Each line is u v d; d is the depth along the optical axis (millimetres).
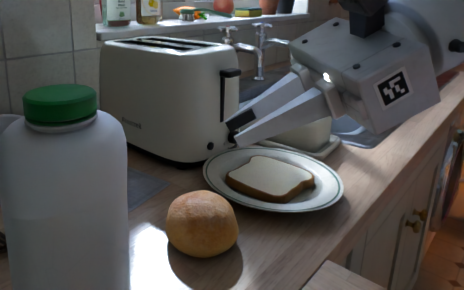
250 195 508
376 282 875
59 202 189
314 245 420
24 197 187
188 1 1347
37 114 204
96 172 196
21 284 199
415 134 744
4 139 208
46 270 196
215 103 592
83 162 194
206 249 383
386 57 307
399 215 879
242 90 1076
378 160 631
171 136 589
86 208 193
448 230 1888
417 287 1525
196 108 569
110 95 687
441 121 818
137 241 428
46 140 200
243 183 518
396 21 341
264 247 417
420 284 1541
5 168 194
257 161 585
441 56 327
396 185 590
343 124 1102
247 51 998
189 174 585
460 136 1412
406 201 910
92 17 848
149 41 697
